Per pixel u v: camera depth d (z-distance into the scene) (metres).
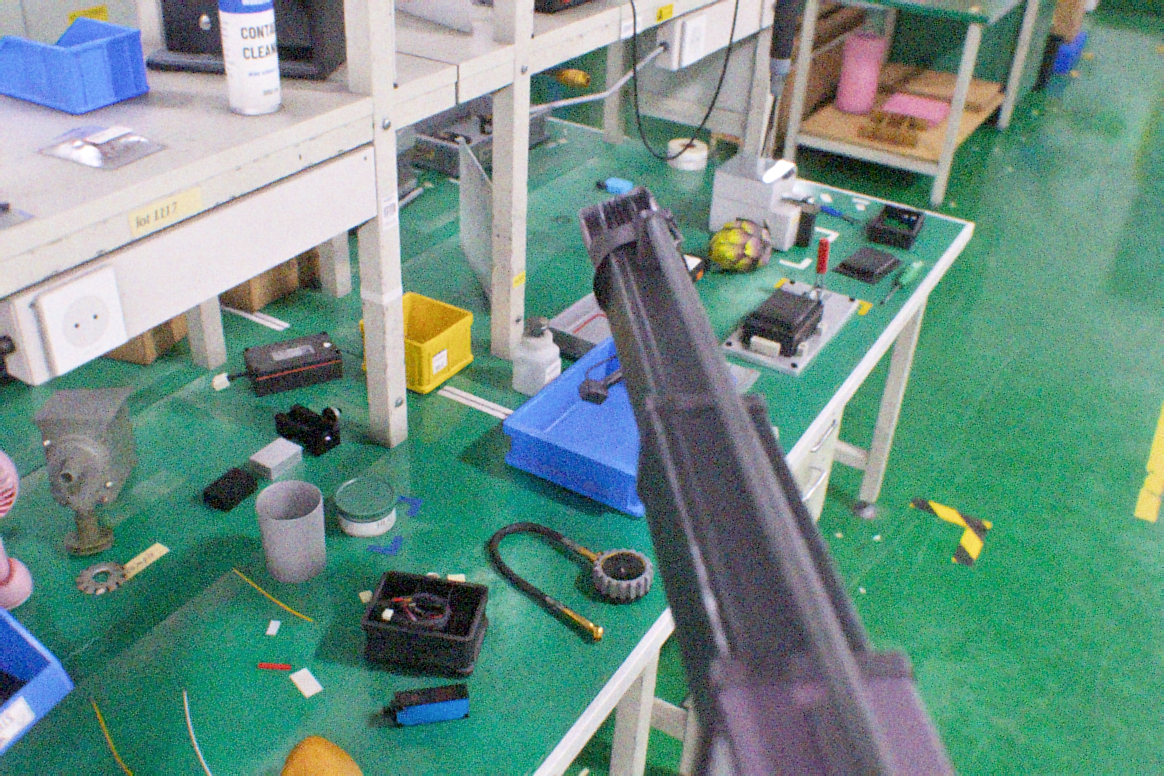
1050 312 3.736
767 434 0.670
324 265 1.902
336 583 1.312
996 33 5.228
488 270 1.909
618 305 0.858
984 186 4.728
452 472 1.508
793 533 0.533
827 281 2.056
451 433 1.586
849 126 4.725
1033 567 2.600
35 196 0.995
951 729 2.173
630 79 5.839
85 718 1.123
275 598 1.286
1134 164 5.080
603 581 1.293
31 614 1.247
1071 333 3.613
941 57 5.422
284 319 1.852
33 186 1.015
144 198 1.036
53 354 0.992
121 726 1.117
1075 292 3.879
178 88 1.277
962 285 3.883
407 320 1.776
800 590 0.500
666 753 2.100
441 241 2.139
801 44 4.459
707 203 2.353
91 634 1.225
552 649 1.235
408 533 1.395
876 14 7.421
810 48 4.465
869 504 2.785
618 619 1.280
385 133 1.311
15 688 1.124
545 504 1.456
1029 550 2.653
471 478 1.498
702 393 0.721
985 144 5.206
